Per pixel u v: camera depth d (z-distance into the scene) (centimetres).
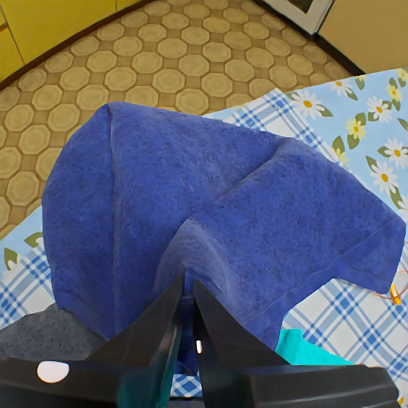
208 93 132.4
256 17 154.7
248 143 22.2
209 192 19.3
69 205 19.4
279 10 143.6
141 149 18.8
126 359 6.8
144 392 6.1
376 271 19.6
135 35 139.8
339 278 21.2
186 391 17.7
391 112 27.4
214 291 11.6
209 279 11.9
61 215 18.8
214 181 19.9
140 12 146.1
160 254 18.1
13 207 106.4
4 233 102.9
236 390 5.6
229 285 15.4
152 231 18.0
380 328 20.3
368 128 26.2
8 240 19.3
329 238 19.3
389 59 119.0
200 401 17.6
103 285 18.3
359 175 24.3
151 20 144.6
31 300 18.2
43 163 113.4
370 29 115.9
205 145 20.7
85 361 6.4
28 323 15.5
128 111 19.8
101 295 18.0
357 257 18.9
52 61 129.8
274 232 18.9
